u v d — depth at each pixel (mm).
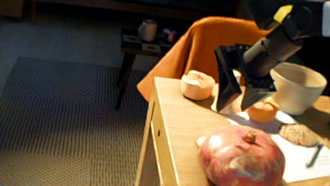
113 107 2649
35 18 3847
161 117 1121
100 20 4087
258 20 790
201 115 1144
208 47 1778
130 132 2432
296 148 1074
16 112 2404
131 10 3771
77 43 3480
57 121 2399
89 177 2021
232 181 815
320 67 3763
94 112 2557
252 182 807
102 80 2950
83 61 3188
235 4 3844
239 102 1253
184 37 1749
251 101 898
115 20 4160
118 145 2298
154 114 1263
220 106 863
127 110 2646
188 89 1201
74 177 2000
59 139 2250
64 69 3001
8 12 3605
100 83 2905
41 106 2510
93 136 2332
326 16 686
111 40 3666
